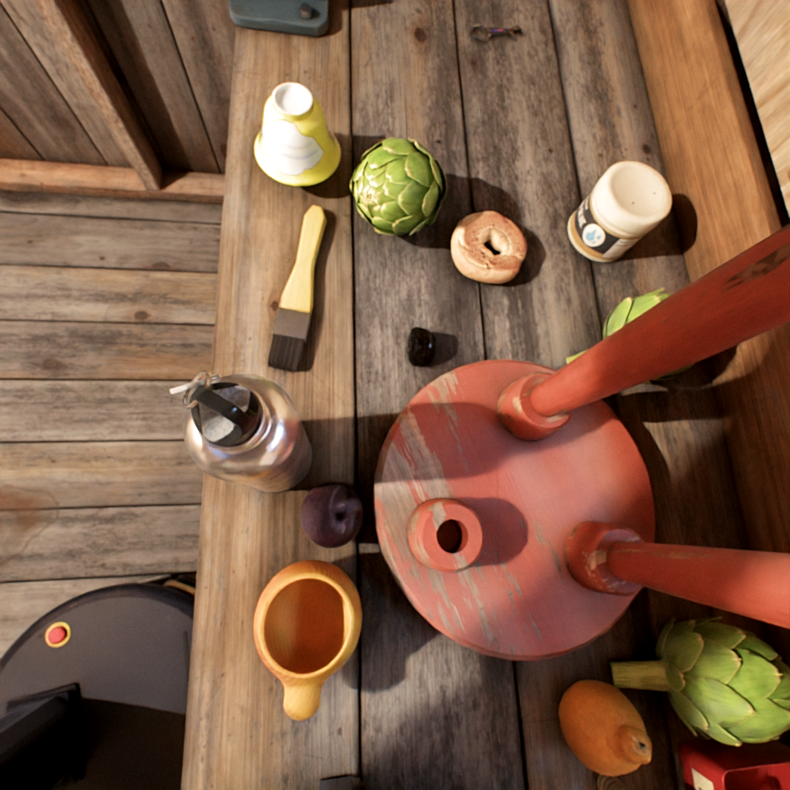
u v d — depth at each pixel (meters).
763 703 0.334
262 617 0.328
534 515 0.409
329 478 0.425
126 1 0.949
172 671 0.890
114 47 1.041
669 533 0.460
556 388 0.344
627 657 0.422
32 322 1.279
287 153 0.445
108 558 1.155
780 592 0.219
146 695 0.874
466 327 0.487
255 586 0.392
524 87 0.589
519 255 0.490
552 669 0.410
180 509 1.209
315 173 0.470
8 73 1.093
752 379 0.462
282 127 0.426
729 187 0.489
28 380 1.238
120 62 1.076
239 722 0.365
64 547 1.148
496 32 0.599
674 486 0.474
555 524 0.410
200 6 0.963
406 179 0.415
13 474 1.174
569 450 0.430
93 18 0.979
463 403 0.427
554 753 0.392
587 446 0.434
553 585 0.395
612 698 0.362
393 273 0.491
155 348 1.310
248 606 0.388
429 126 0.550
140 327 1.320
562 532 0.409
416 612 0.406
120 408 1.254
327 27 0.559
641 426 0.486
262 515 0.408
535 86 0.592
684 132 0.551
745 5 0.476
